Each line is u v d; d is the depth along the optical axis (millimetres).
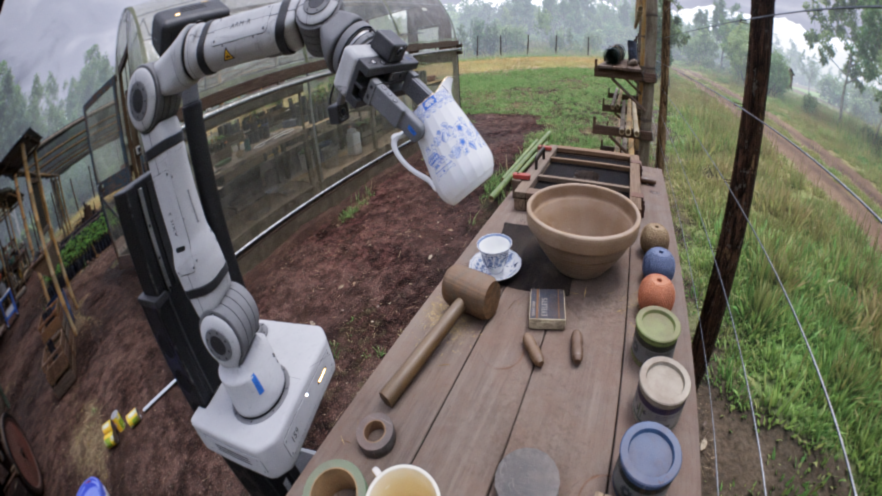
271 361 585
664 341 545
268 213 2610
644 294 676
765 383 1424
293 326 765
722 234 1090
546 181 1340
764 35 768
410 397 552
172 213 372
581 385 568
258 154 2383
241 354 494
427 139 366
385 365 608
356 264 2495
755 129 892
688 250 2562
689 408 504
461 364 615
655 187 1290
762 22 756
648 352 567
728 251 1073
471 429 505
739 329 1644
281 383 593
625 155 1426
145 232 383
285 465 528
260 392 528
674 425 472
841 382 1282
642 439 409
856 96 36258
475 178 372
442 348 647
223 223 593
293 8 345
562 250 722
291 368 652
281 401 575
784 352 1601
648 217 1077
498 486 403
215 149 2258
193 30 295
